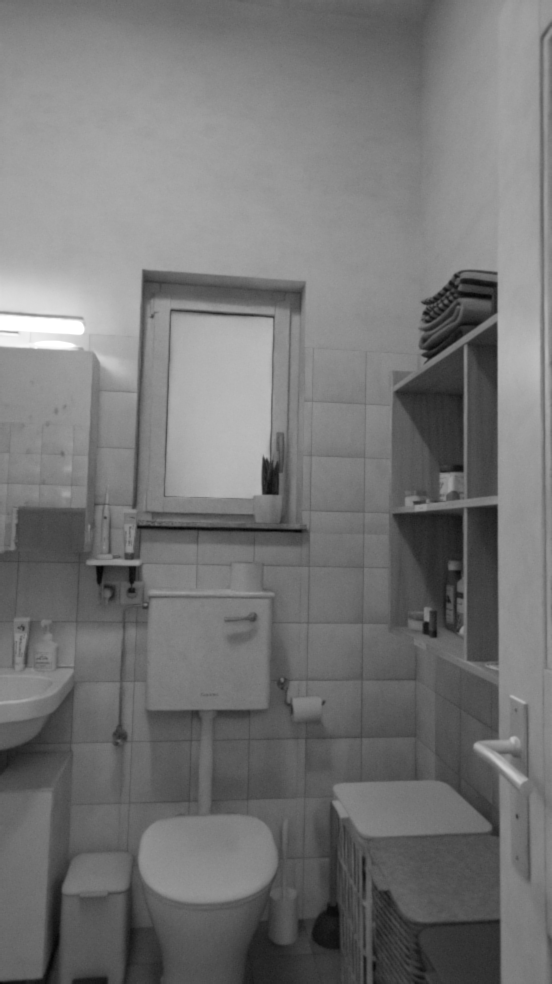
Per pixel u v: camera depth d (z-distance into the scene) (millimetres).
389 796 1794
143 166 2338
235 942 1598
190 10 2403
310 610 2297
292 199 2403
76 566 2203
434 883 1351
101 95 2336
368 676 2307
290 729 2258
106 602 2171
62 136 2307
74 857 2039
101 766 2167
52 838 1850
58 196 2290
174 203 2343
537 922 772
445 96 2254
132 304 2297
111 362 2267
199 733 2216
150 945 2061
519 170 875
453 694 2005
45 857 1813
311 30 2460
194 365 2430
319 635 2295
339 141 2443
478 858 1461
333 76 2459
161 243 2327
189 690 2079
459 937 1173
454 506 1477
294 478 2445
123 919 1884
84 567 2206
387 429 2382
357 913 1626
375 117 2469
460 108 2121
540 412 799
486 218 1901
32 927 1796
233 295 2465
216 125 2385
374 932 1593
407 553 1927
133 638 2210
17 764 2025
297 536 2309
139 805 2174
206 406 2425
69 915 1862
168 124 2361
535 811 782
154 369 2386
